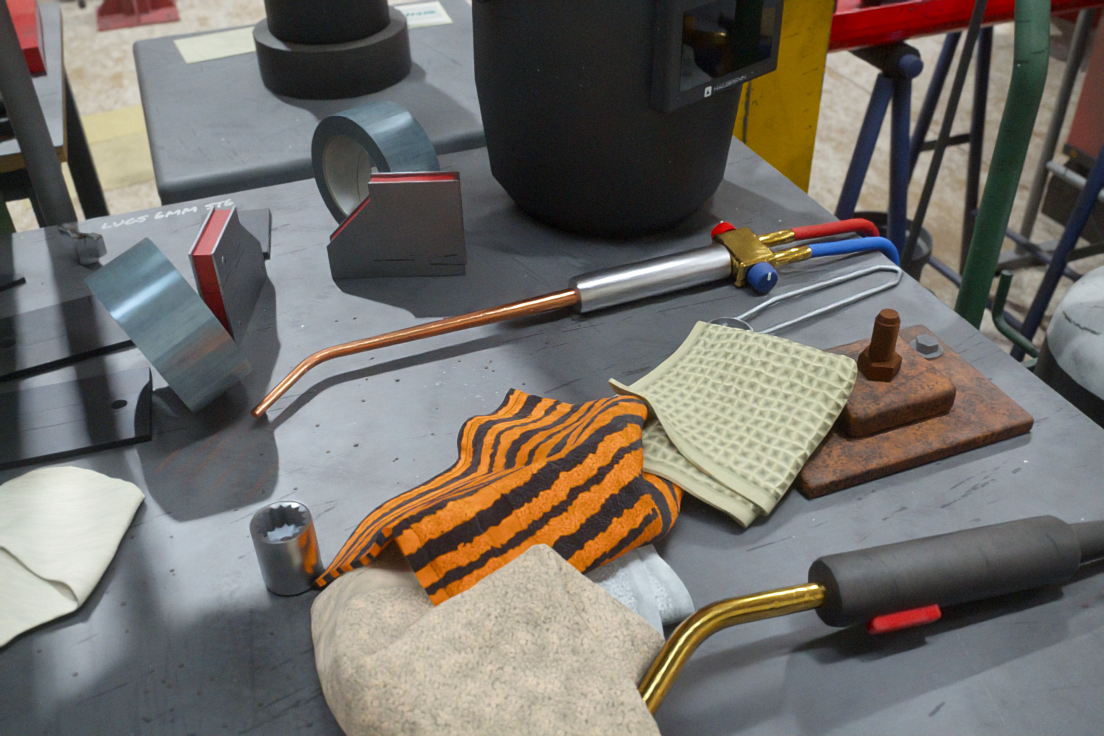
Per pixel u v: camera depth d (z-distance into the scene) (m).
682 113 0.815
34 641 0.572
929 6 1.385
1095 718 0.520
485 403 0.729
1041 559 0.561
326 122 0.865
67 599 0.588
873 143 1.503
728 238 0.848
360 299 0.839
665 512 0.597
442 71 1.333
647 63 0.786
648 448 0.658
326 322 0.814
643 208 0.868
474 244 0.905
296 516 0.595
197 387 0.674
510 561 0.536
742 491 0.626
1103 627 0.565
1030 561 0.559
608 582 0.558
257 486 0.667
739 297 0.830
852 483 0.652
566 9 0.773
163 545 0.628
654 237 0.908
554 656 0.495
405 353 0.779
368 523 0.616
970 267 0.927
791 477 0.634
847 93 3.313
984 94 2.089
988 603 0.579
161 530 0.638
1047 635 0.561
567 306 0.806
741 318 0.792
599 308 0.808
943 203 2.726
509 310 0.788
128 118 3.202
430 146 0.860
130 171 2.971
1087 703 0.527
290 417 0.722
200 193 1.116
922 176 2.850
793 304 0.820
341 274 0.862
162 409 0.732
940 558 0.548
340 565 0.567
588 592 0.526
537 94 0.824
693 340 0.744
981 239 0.907
